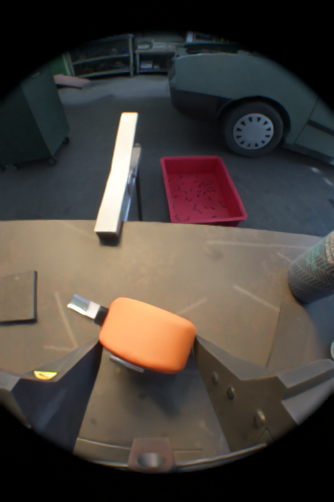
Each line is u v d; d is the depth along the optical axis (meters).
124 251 0.178
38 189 1.294
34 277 0.160
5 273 0.166
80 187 1.283
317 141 1.108
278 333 0.139
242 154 1.431
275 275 0.168
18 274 0.160
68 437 0.050
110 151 1.471
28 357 0.131
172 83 0.972
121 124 0.213
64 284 0.163
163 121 1.716
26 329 0.142
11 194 1.289
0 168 1.404
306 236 0.189
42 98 0.942
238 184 1.308
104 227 0.174
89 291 0.161
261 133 1.201
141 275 0.168
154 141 1.532
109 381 0.128
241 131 1.226
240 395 0.057
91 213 1.176
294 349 0.132
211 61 0.774
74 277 0.166
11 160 1.257
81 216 1.167
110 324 0.095
